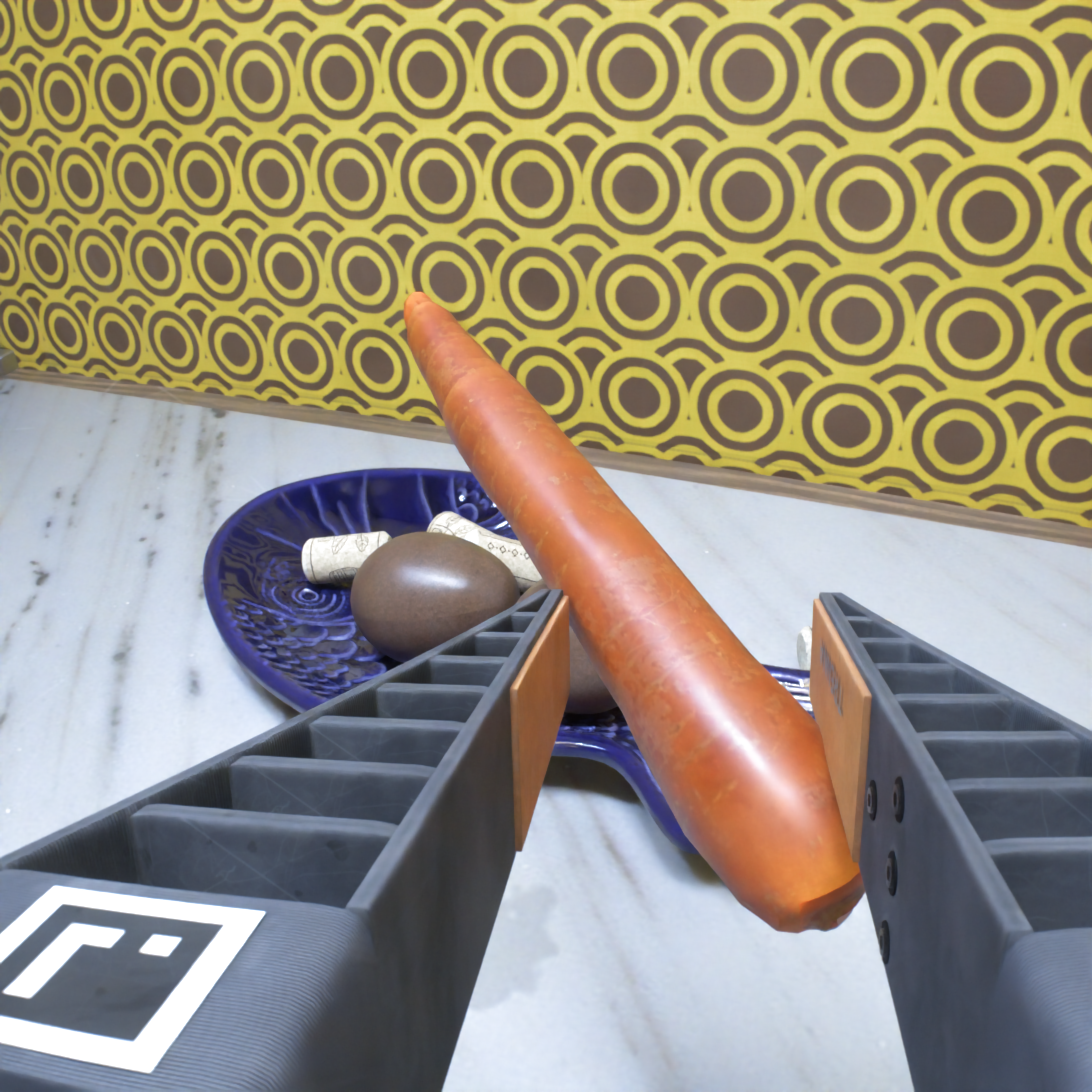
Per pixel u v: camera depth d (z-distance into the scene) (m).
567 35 0.529
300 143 0.631
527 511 0.193
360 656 0.464
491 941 0.343
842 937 0.335
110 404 0.772
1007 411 0.535
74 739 0.440
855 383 0.564
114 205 0.722
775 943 0.335
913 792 0.097
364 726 0.112
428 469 0.574
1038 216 0.478
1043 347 0.510
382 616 0.427
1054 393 0.519
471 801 0.106
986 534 0.546
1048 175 0.466
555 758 0.419
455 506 0.559
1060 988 0.059
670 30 0.506
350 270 0.666
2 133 0.733
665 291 0.583
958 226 0.498
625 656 0.171
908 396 0.555
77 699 0.465
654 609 0.172
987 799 0.091
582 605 0.180
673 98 0.524
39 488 0.656
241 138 0.647
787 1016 0.311
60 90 0.688
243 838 0.087
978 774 0.105
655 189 0.554
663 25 0.506
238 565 0.513
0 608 0.534
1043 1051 0.057
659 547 0.186
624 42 0.519
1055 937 0.065
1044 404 0.524
